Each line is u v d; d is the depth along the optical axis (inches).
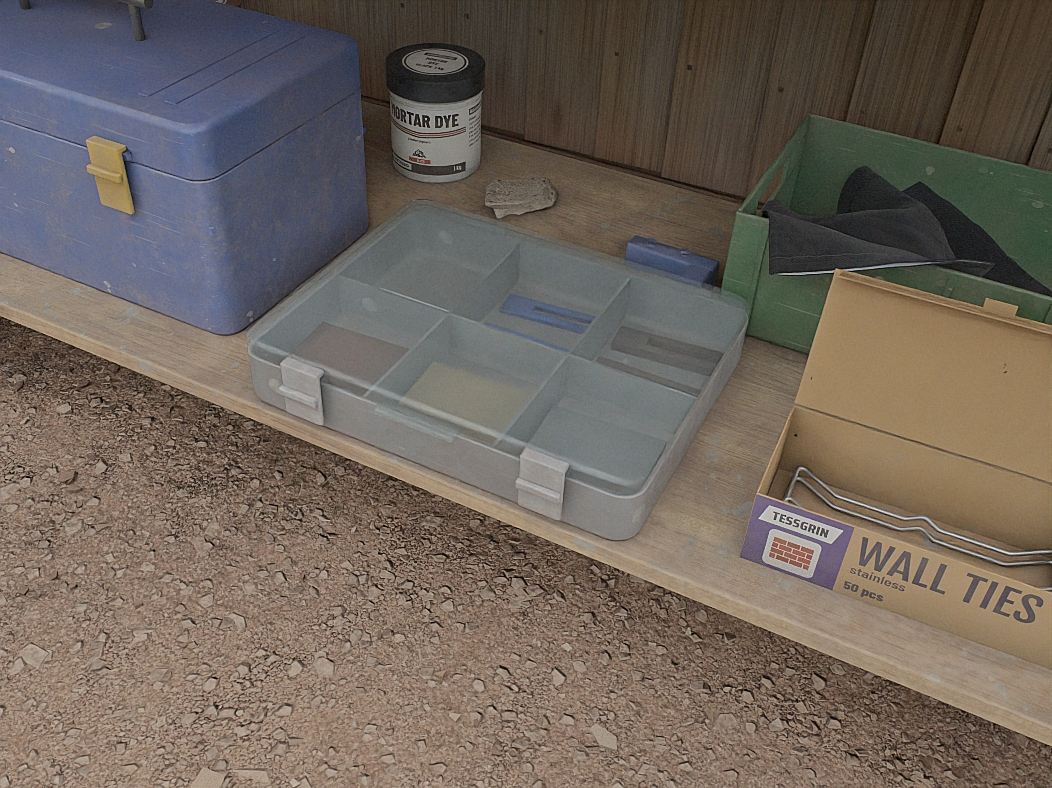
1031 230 41.34
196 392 36.36
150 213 35.79
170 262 36.80
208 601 39.10
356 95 39.84
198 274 36.45
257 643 37.76
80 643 37.46
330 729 35.23
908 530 31.59
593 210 46.29
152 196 35.23
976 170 41.02
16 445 45.15
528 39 52.64
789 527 29.41
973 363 29.95
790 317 37.84
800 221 36.07
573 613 39.39
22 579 39.55
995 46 42.79
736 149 50.74
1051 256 41.55
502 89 54.90
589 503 30.52
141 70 35.93
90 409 47.13
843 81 46.55
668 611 39.66
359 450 33.90
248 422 46.89
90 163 35.76
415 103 45.02
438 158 46.63
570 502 30.88
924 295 29.99
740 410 36.14
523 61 53.46
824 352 31.47
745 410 36.15
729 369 36.53
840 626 29.13
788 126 48.76
